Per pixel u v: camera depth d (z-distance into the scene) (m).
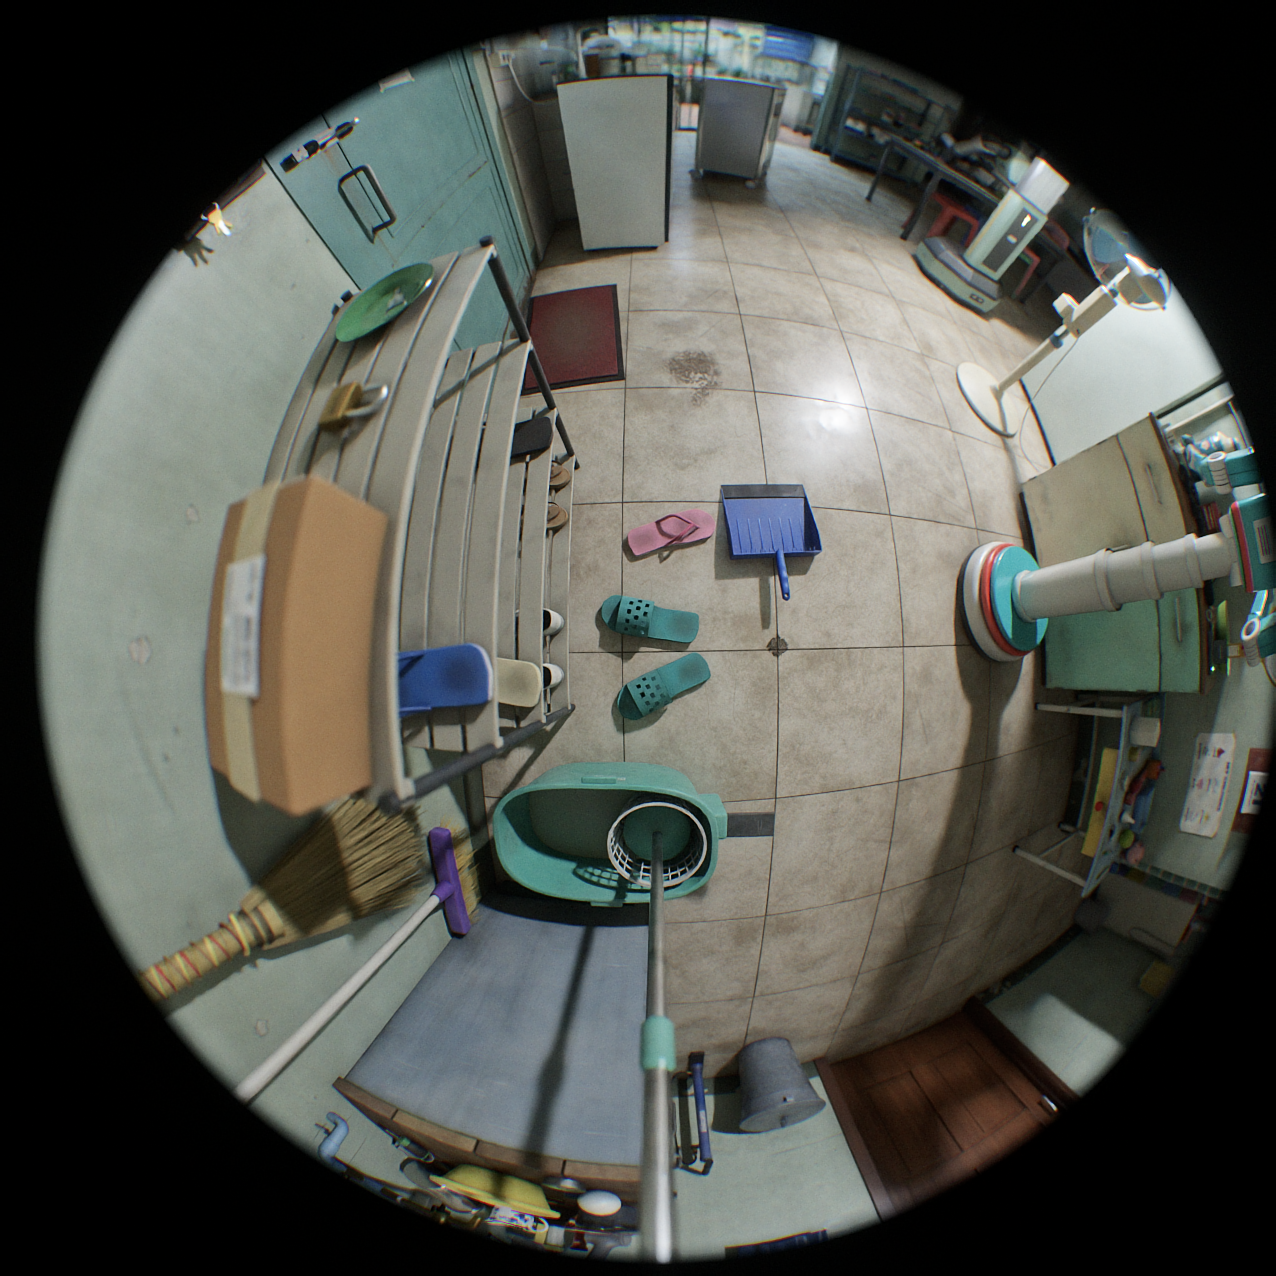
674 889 0.723
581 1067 0.332
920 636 0.985
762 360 1.035
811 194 1.147
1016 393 1.058
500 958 0.594
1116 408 0.518
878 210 1.158
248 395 0.204
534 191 0.748
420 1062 0.252
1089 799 0.812
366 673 0.251
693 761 0.964
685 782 0.859
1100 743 0.815
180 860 0.110
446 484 0.486
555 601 0.910
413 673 0.456
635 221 0.901
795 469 1.011
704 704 0.972
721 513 1.001
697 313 1.047
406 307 0.275
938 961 0.912
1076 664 0.766
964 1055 0.562
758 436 1.016
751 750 0.966
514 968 0.569
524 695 0.666
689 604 0.986
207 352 0.107
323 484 0.180
